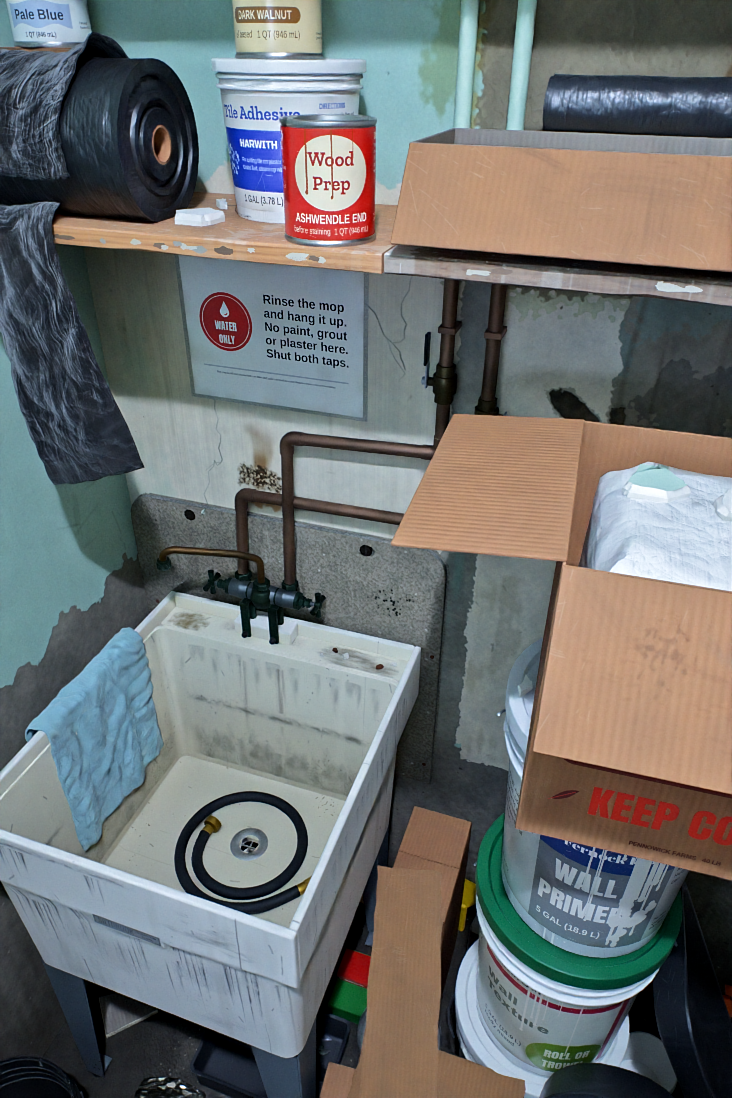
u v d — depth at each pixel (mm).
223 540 1533
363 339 1222
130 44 1107
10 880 1180
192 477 1487
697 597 607
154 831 1590
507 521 691
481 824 1744
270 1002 1135
